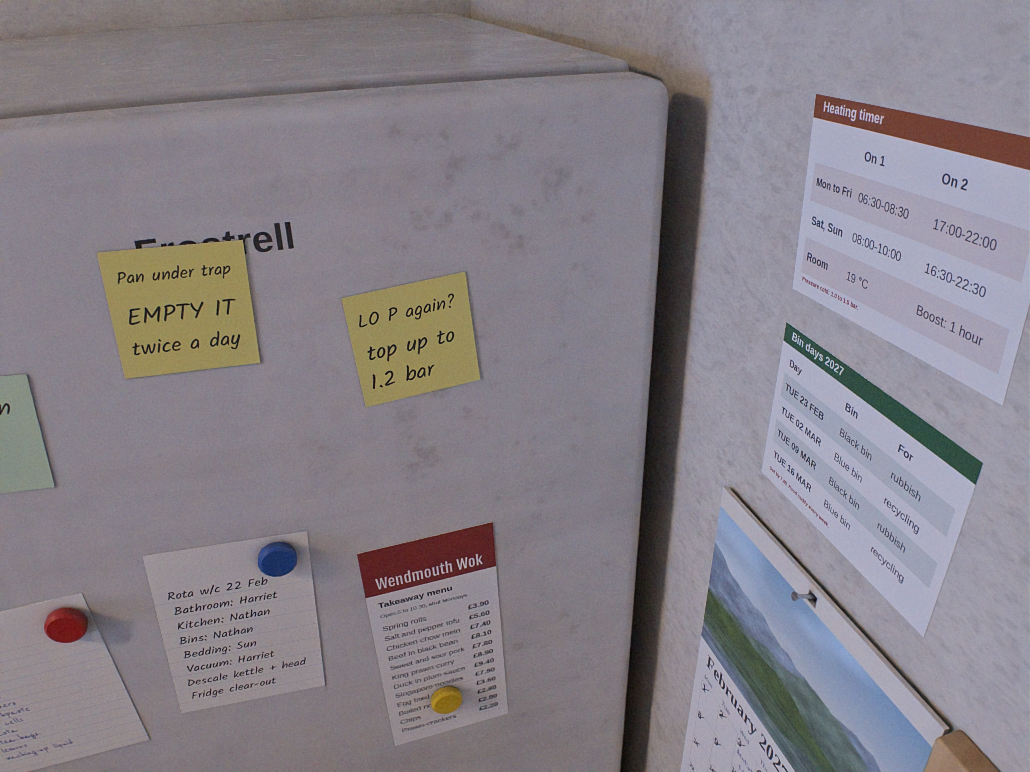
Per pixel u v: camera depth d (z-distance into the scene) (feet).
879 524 1.348
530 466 1.894
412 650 2.045
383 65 1.732
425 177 1.511
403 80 1.621
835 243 1.346
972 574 1.163
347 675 2.021
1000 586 1.115
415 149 1.482
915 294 1.189
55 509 1.586
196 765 2.009
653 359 2.115
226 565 1.764
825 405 1.442
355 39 2.264
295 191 1.451
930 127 1.108
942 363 1.159
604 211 1.654
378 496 1.804
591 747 2.459
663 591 2.291
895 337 1.244
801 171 1.403
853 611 1.454
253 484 1.695
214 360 1.545
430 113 1.463
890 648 1.368
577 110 1.540
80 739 1.861
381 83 1.611
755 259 1.586
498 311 1.685
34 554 1.615
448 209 1.553
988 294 1.060
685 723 2.283
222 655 1.872
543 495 1.945
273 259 1.495
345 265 1.542
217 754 2.013
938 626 1.247
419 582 1.950
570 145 1.568
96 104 1.473
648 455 2.245
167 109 1.389
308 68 1.722
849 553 1.439
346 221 1.504
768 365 1.602
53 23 2.832
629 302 1.771
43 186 1.321
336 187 1.470
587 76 1.615
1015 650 1.104
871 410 1.325
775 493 1.649
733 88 1.561
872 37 1.185
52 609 1.683
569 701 2.326
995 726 1.158
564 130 1.551
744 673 1.839
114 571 1.689
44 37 2.755
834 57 1.272
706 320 1.813
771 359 1.588
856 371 1.348
